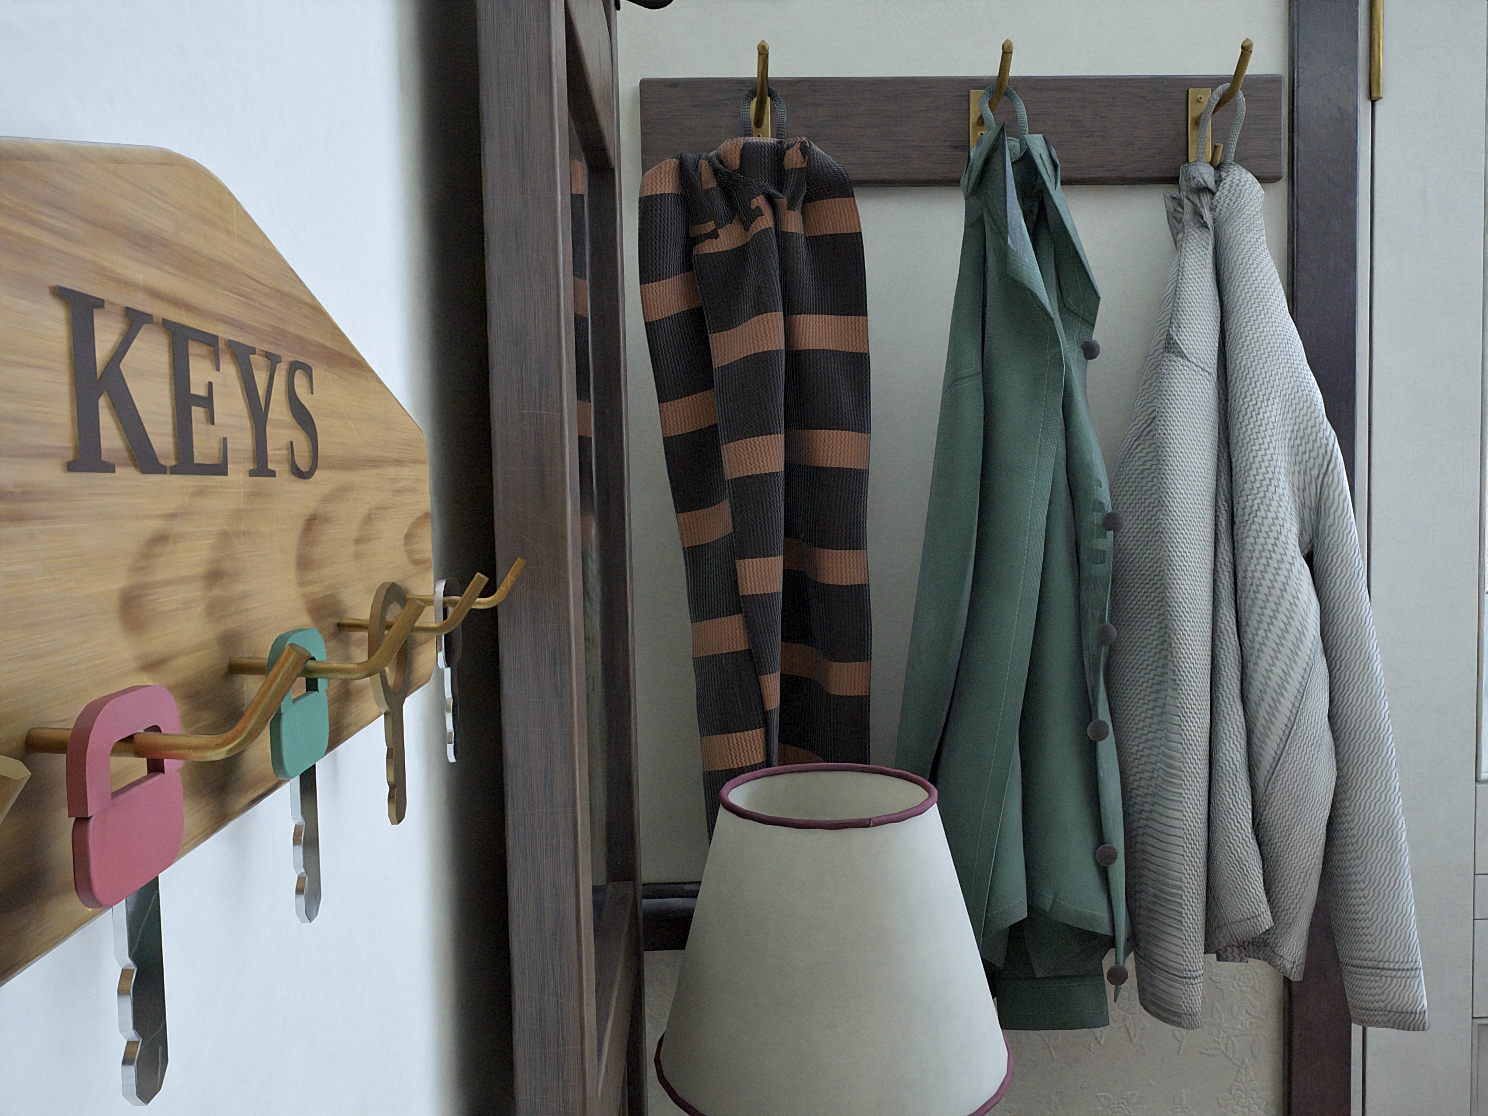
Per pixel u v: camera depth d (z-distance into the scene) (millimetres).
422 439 332
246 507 202
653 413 1087
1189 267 1016
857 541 983
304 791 194
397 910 351
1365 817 959
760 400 945
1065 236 971
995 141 916
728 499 953
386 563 291
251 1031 237
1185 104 1075
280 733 184
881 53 1078
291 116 275
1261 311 998
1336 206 1091
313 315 240
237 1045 230
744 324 956
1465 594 1167
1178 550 955
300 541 229
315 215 291
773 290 945
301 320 232
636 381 1085
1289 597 953
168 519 172
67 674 144
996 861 914
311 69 290
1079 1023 1005
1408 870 950
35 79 168
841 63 1077
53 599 141
